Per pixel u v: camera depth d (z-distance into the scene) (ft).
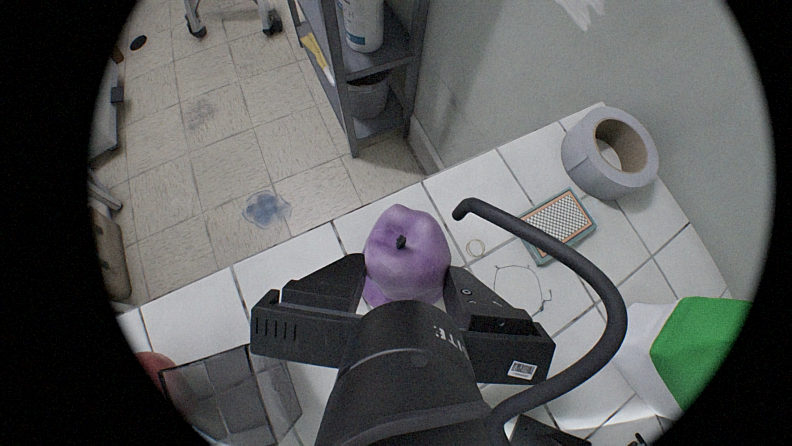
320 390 0.845
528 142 1.306
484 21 2.036
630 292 1.102
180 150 4.021
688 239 1.235
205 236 3.636
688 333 0.753
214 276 0.922
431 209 1.122
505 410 0.208
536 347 0.469
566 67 1.593
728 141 1.001
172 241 3.538
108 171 3.707
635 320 0.954
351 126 3.620
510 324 0.500
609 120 1.235
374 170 4.335
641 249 1.181
